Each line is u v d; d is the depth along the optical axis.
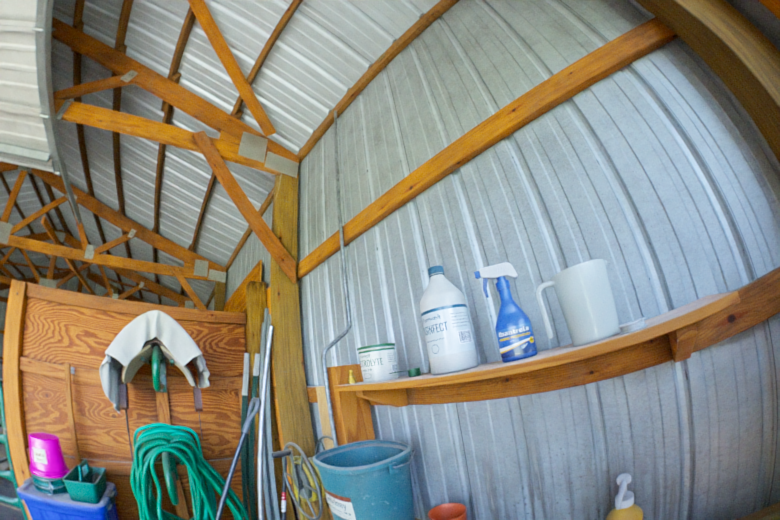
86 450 0.784
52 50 0.777
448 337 0.672
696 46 0.354
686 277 0.453
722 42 0.247
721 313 0.353
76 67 1.011
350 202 1.475
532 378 0.655
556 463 0.578
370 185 1.389
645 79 0.530
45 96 0.531
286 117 1.868
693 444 0.345
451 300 0.707
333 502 0.646
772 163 0.279
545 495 0.568
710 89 0.386
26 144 0.670
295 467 1.001
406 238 1.134
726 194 0.381
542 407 0.652
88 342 1.104
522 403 0.694
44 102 0.568
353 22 1.312
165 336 1.084
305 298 1.691
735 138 0.353
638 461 0.429
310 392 1.436
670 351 0.428
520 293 0.763
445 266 0.970
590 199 0.653
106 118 1.000
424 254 1.073
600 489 0.479
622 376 0.525
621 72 0.582
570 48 0.701
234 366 1.867
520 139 0.823
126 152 1.981
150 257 3.837
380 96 1.464
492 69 0.933
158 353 1.055
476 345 0.839
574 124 0.695
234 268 3.411
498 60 0.913
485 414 0.766
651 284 0.518
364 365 0.851
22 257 2.614
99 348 1.156
